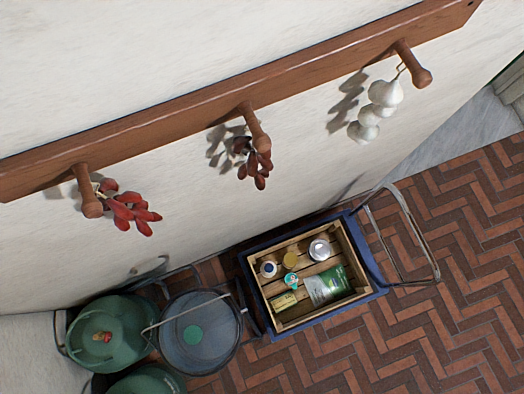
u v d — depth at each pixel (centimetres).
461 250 234.9
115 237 113.7
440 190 241.4
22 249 93.1
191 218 127.7
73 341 182.2
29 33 38.6
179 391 195.3
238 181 109.7
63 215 83.3
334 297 209.8
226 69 56.2
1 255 91.5
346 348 224.4
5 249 89.0
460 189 241.6
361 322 227.0
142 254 149.4
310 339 225.2
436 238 236.1
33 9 36.5
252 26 49.9
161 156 74.7
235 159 92.1
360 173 171.1
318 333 225.8
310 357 223.4
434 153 245.7
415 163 244.5
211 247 198.9
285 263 204.7
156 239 135.7
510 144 246.9
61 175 61.6
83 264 128.2
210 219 139.8
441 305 229.1
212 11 44.8
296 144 99.6
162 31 44.6
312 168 129.2
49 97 47.8
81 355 179.9
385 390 220.7
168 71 51.6
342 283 210.3
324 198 195.7
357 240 218.9
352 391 220.5
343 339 225.3
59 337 181.4
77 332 181.2
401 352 224.3
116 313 174.9
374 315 227.8
